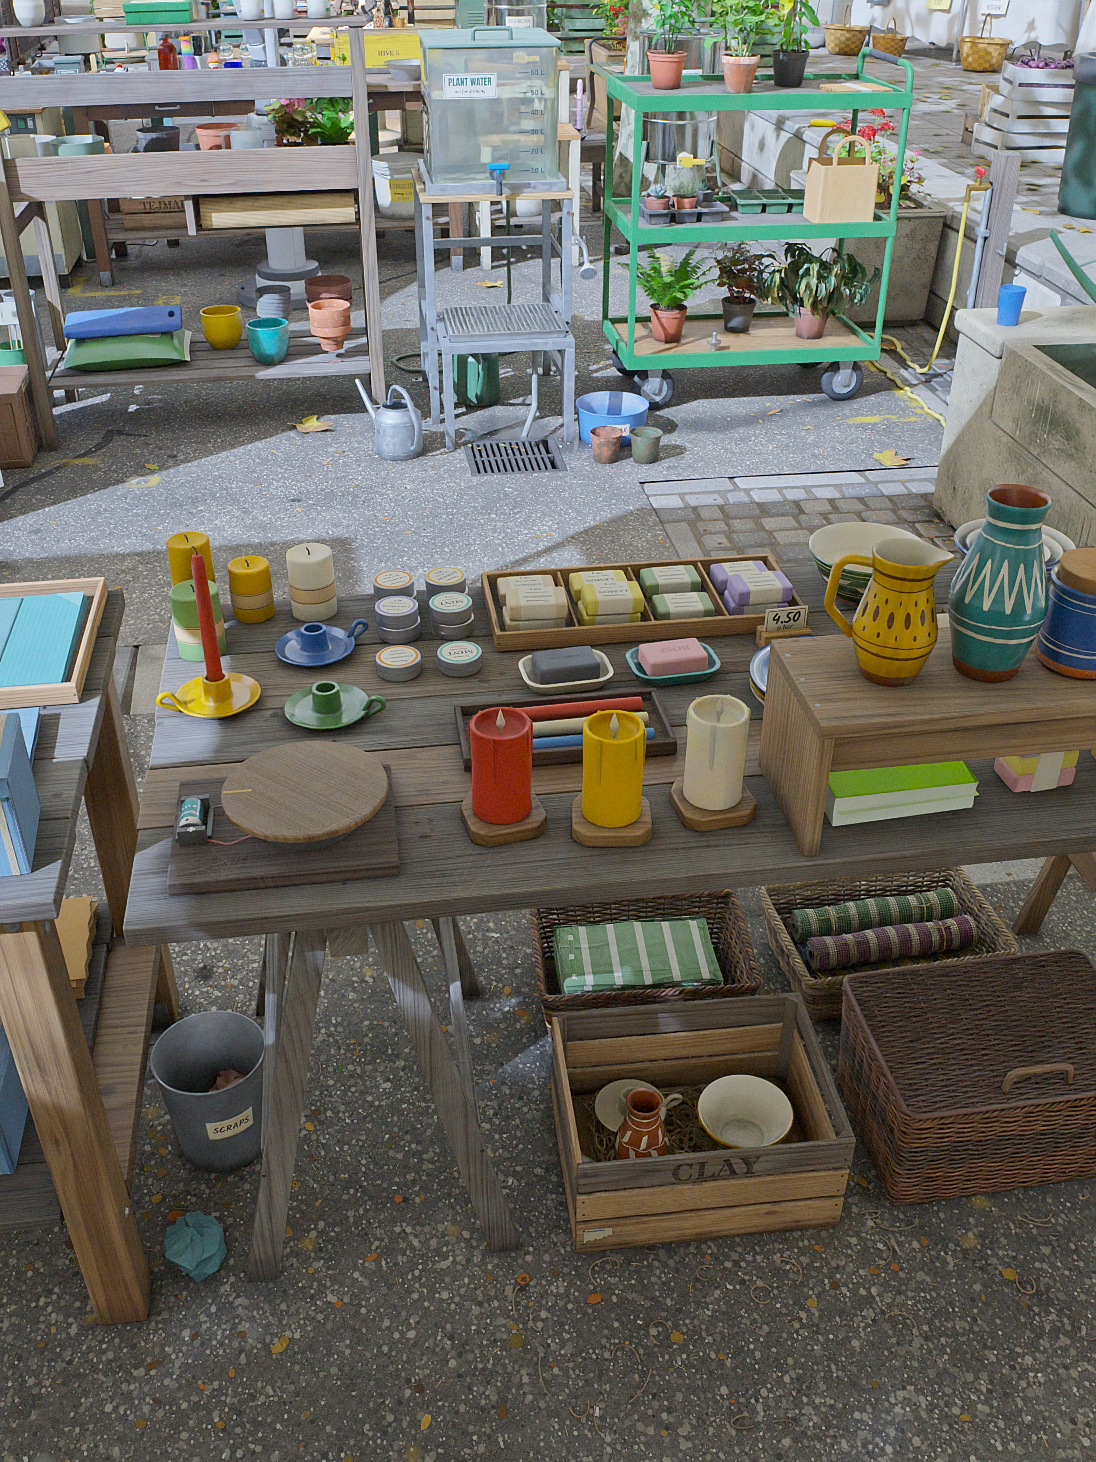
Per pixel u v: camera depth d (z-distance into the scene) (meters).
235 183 4.265
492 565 3.873
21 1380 1.798
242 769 1.573
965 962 2.174
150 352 4.626
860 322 5.814
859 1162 2.111
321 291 4.775
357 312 6.003
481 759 1.516
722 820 1.575
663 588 2.047
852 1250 1.976
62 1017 1.553
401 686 1.854
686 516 4.167
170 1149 2.130
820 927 2.424
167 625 3.575
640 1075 2.202
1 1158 1.777
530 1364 1.826
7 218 4.191
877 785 1.587
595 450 4.497
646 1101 1.972
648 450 4.477
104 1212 1.739
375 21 9.208
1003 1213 2.029
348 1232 2.003
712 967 2.335
